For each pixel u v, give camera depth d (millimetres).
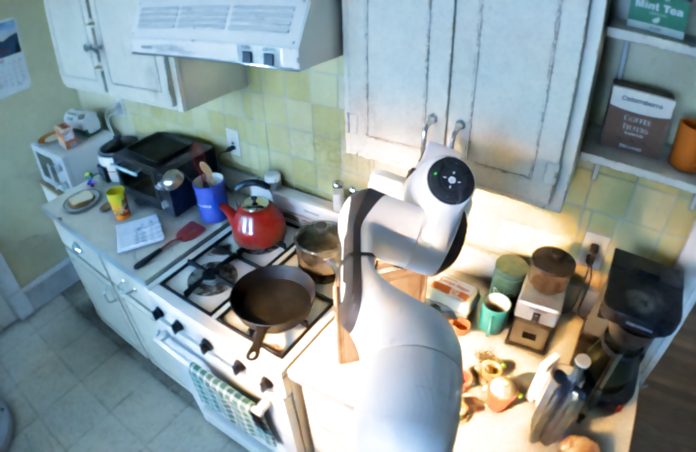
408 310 460
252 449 1683
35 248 2362
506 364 1099
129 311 1764
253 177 1738
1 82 1893
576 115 711
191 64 1277
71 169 1988
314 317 1283
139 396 1983
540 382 945
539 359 1105
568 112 699
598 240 1105
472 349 1147
